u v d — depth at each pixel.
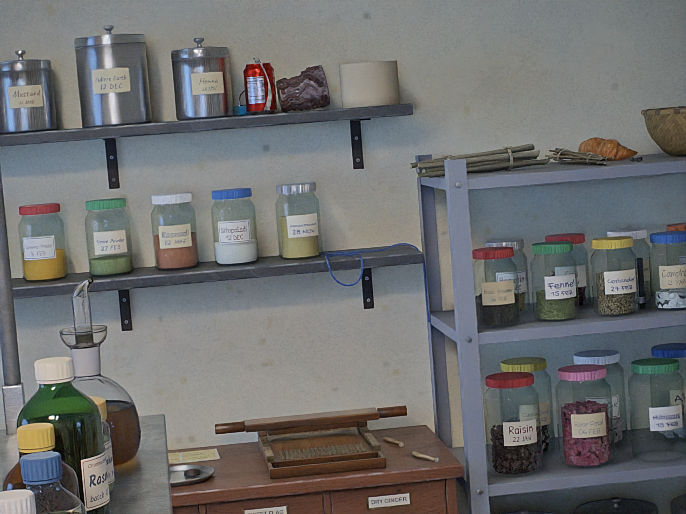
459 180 3.354
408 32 3.720
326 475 3.354
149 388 3.716
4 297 2.009
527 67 3.761
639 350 3.851
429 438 3.639
